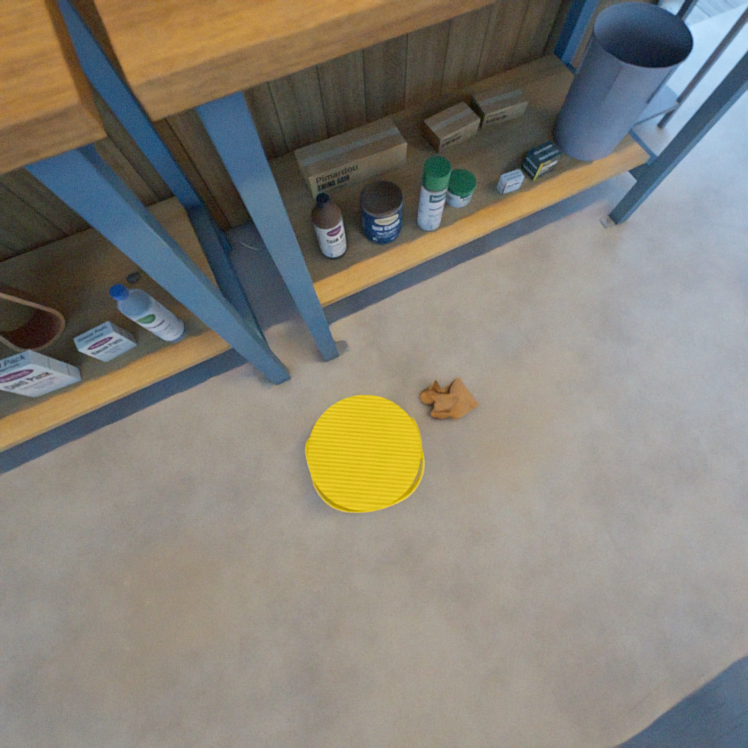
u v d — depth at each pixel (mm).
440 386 1128
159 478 1043
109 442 1072
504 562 983
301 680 902
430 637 930
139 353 902
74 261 979
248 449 1068
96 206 399
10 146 293
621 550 993
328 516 1015
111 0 323
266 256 1264
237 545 992
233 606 949
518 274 1248
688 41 866
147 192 1044
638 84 864
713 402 1117
